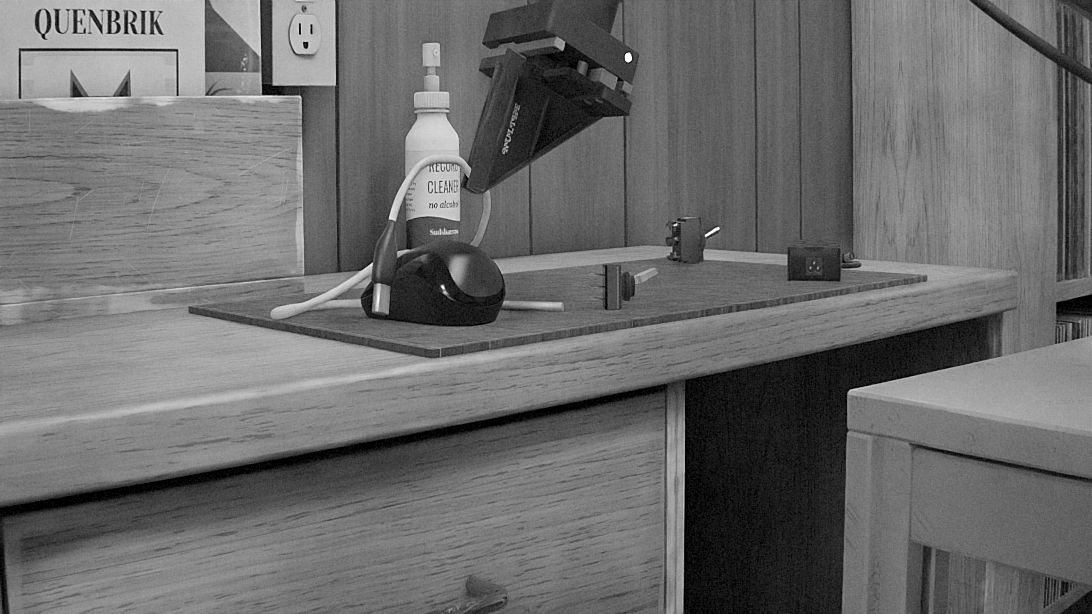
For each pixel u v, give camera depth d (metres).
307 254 1.208
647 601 0.831
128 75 0.932
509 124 0.846
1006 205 1.623
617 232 1.491
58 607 0.558
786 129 1.704
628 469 0.812
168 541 0.597
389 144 1.267
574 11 0.814
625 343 0.785
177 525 0.600
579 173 1.445
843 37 1.791
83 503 0.567
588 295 0.948
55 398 0.586
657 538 0.834
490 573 0.737
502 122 0.842
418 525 0.700
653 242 1.533
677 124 1.554
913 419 0.568
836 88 1.782
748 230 1.657
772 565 1.372
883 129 1.769
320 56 1.165
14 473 0.528
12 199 0.859
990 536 0.536
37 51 0.880
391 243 0.790
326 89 1.213
